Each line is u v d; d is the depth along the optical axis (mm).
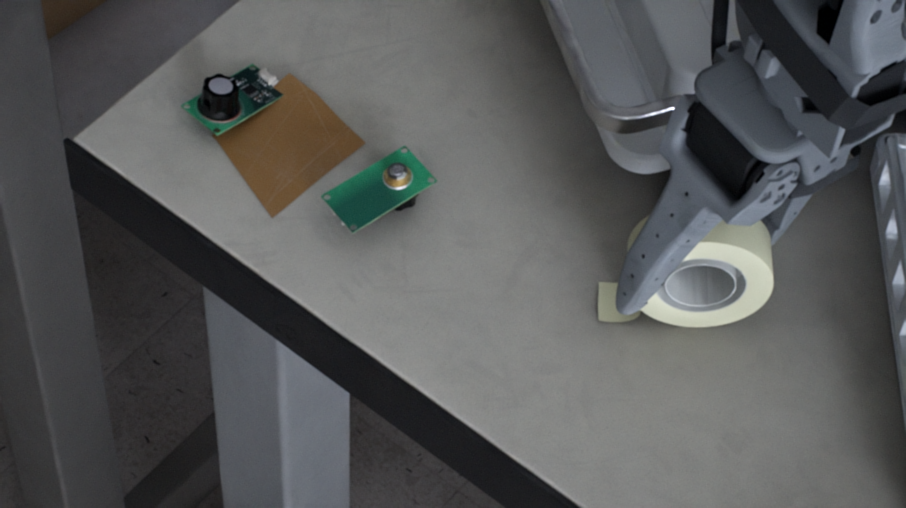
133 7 1872
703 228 783
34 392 1350
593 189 882
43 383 1336
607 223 872
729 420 819
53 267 1268
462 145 893
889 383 831
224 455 1099
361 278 852
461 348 834
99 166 881
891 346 841
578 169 888
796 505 798
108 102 1809
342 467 1119
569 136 898
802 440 815
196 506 1664
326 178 881
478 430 813
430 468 1843
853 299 854
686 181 777
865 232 874
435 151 891
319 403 1045
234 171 881
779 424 819
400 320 841
